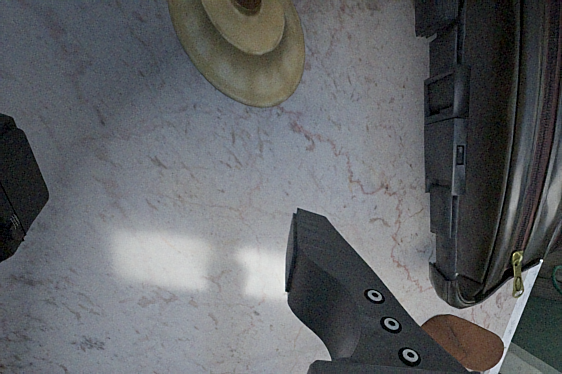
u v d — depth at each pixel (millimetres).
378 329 75
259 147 254
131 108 216
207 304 291
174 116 226
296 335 341
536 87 200
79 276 245
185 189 247
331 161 280
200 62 214
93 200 229
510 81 206
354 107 268
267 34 189
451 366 78
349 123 272
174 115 226
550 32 194
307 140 265
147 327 280
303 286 87
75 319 256
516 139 215
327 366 50
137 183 234
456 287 282
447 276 291
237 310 304
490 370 510
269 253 293
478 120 240
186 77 220
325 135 269
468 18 223
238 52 195
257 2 169
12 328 242
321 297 86
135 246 250
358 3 239
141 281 262
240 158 252
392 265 350
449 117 218
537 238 262
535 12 185
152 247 255
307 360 361
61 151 212
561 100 209
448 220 256
